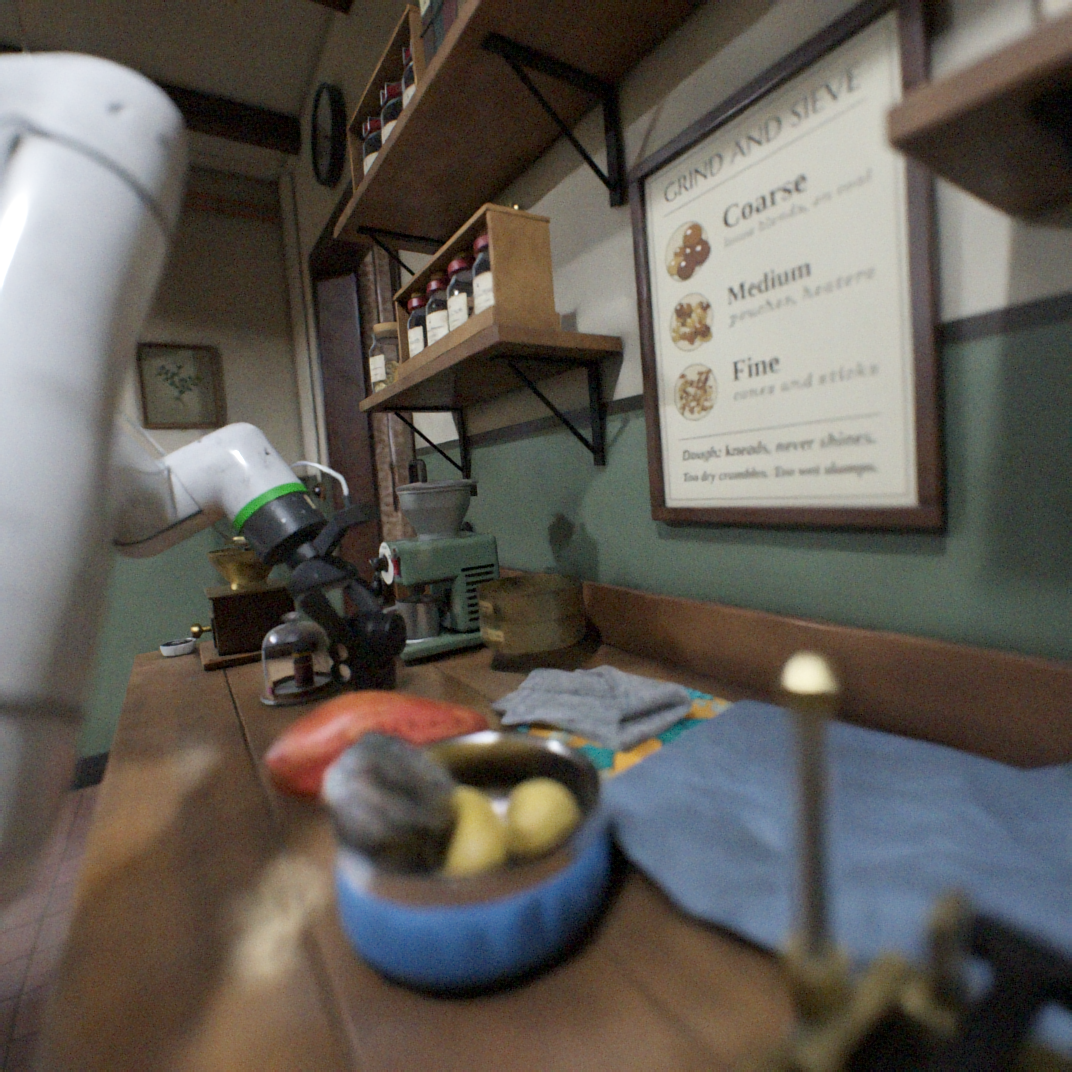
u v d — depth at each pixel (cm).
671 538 78.3
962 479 48.4
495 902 27.7
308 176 219.9
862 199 51.5
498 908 27.7
